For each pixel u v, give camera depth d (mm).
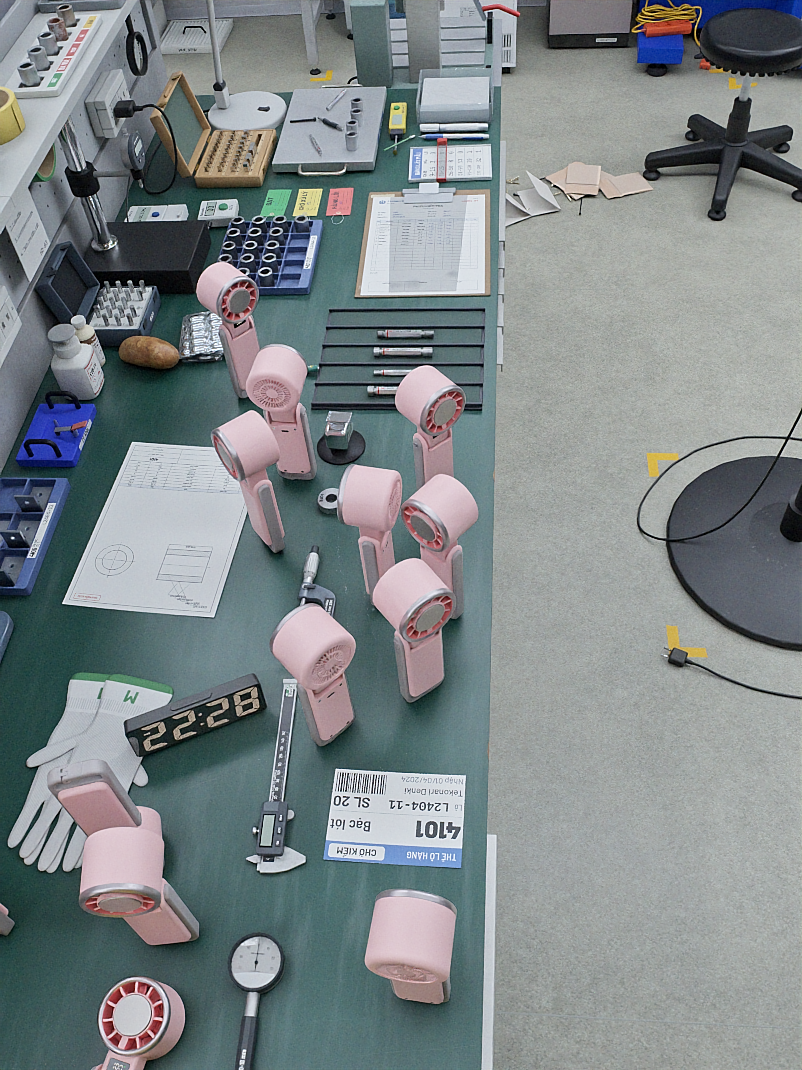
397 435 1433
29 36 1468
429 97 2005
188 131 1922
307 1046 925
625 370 2651
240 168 1889
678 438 2479
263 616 1245
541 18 4046
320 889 1020
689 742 1953
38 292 1528
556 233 3070
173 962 982
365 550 1142
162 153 1992
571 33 3791
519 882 1800
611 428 2517
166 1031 893
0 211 1156
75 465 1437
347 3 3923
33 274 1477
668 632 2118
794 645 2057
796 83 3577
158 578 1295
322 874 1030
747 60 2771
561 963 1705
